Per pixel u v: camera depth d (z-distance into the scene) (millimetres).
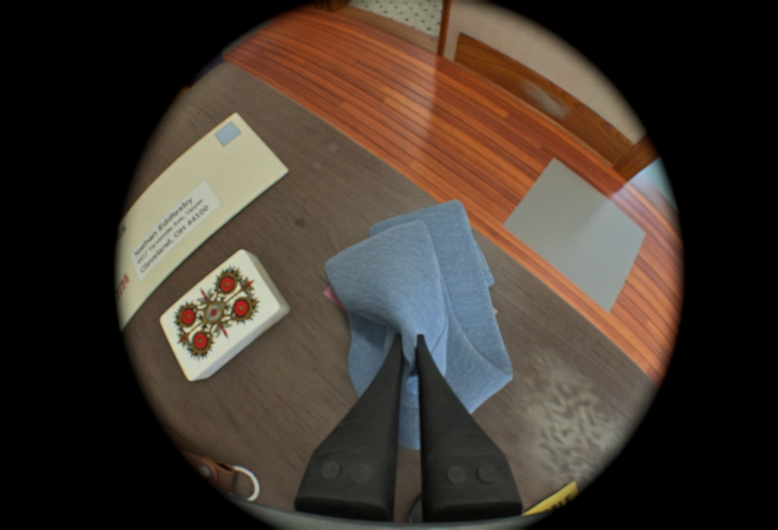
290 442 162
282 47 1353
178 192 205
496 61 1127
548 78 1036
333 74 1278
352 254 153
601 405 166
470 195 1093
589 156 1153
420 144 1156
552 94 1074
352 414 65
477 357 149
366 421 63
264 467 157
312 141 218
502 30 978
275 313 167
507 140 1166
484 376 146
